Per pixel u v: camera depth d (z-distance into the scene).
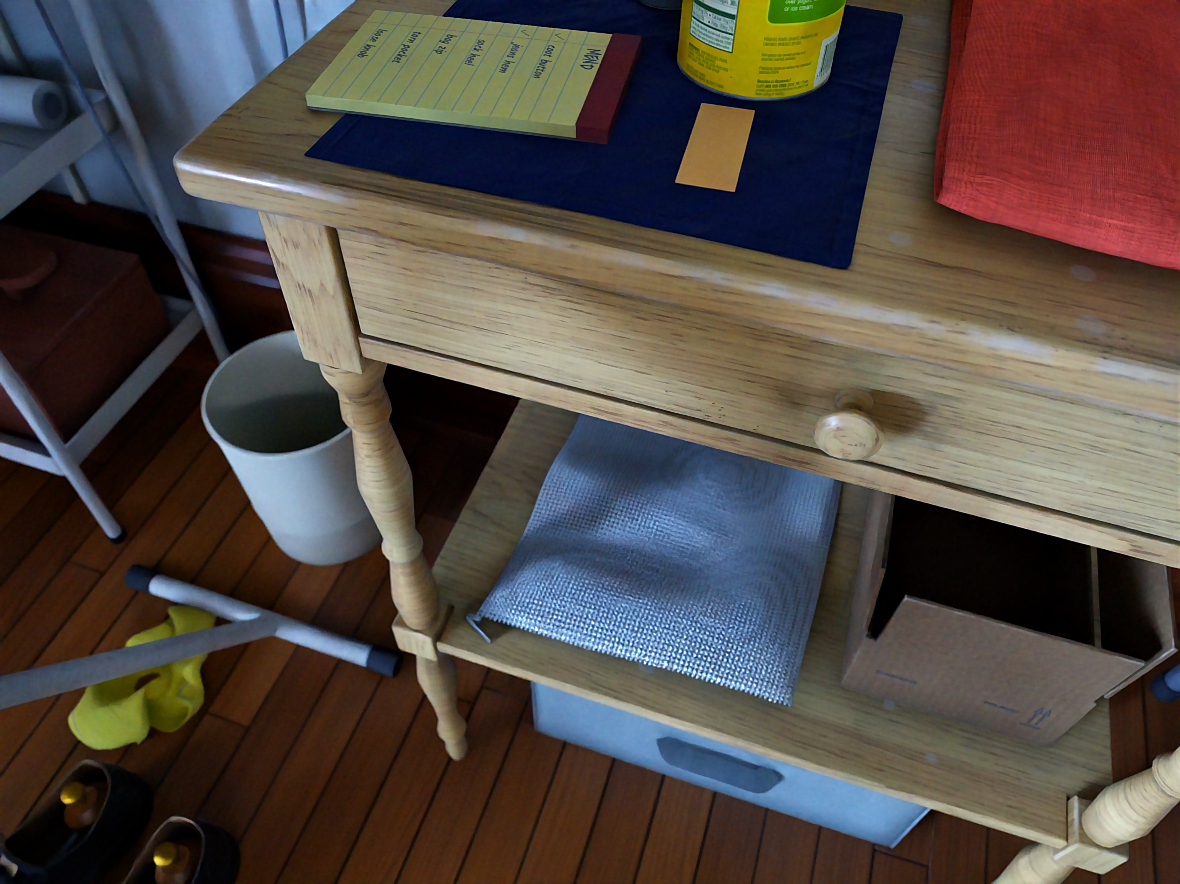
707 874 0.893
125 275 1.087
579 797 0.941
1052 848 0.674
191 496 1.192
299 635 1.034
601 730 0.929
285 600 1.091
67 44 0.988
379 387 0.519
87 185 1.158
